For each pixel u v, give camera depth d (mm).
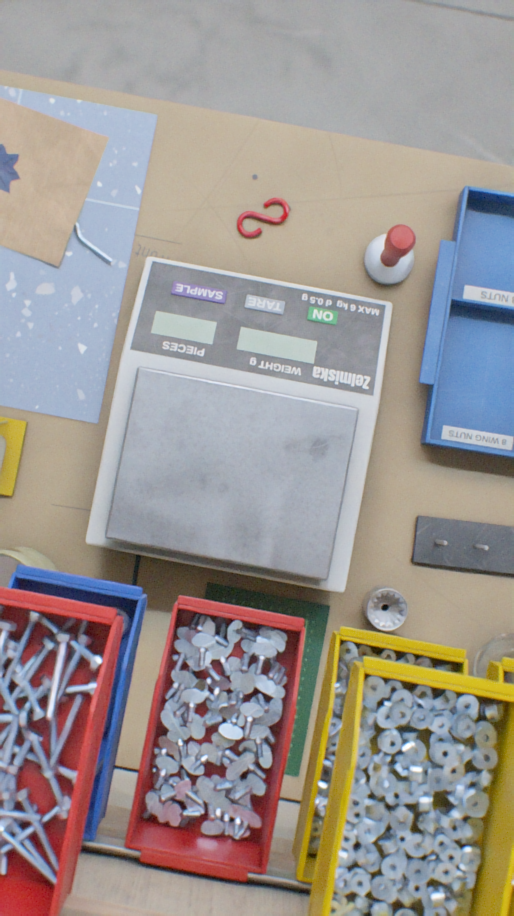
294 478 1110
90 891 786
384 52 2149
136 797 852
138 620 898
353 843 729
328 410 1113
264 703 914
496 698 752
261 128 1231
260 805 923
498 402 1215
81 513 1213
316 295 1178
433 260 1225
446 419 1214
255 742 911
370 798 747
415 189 1228
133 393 1114
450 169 1229
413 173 1229
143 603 917
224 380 1131
